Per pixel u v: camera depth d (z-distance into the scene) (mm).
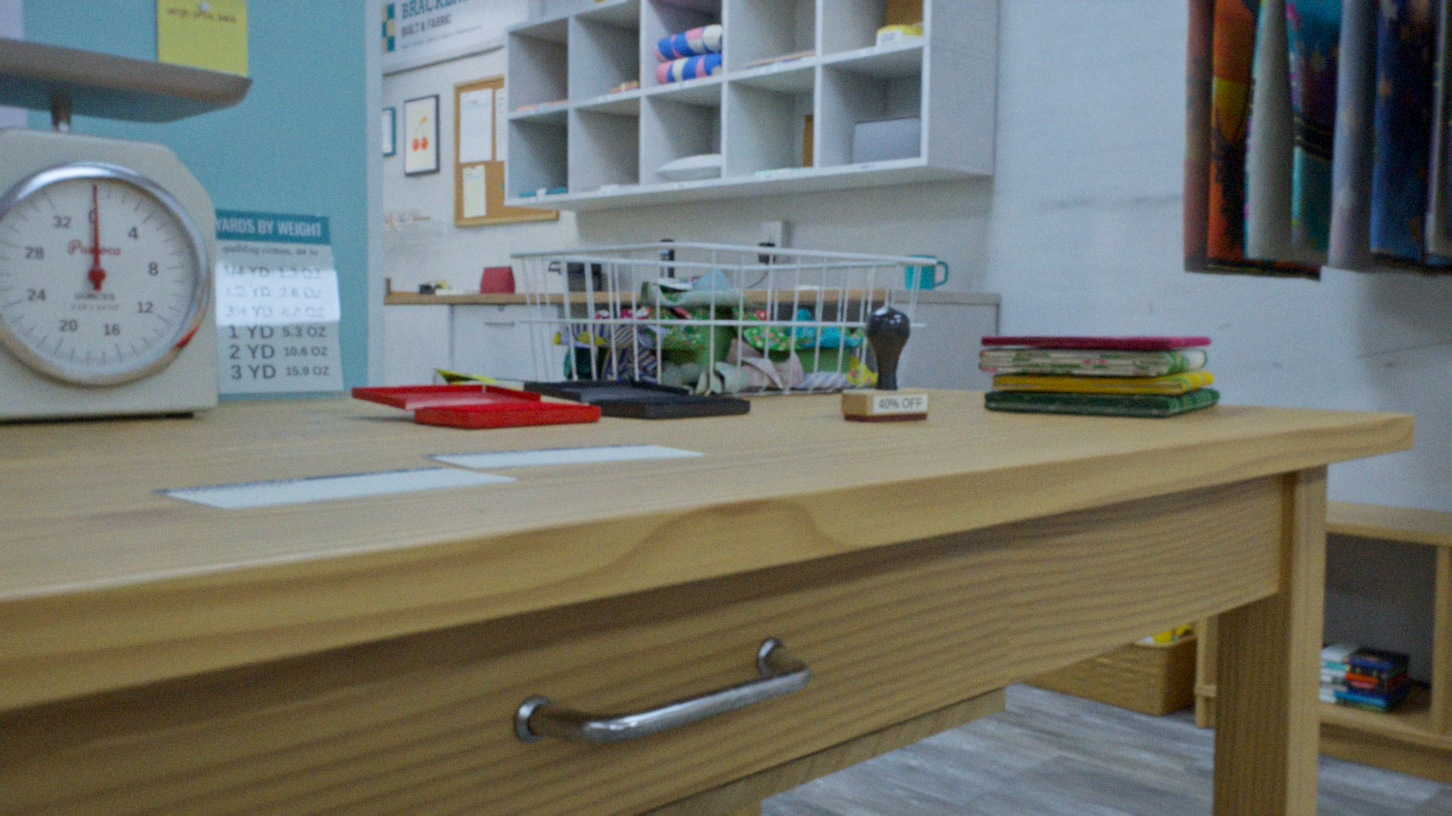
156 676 322
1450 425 2638
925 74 3153
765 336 1149
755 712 560
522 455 606
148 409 798
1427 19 2249
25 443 648
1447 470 2645
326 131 1177
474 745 455
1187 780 2361
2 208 725
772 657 552
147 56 1062
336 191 1186
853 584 604
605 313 1245
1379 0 2069
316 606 352
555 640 479
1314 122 2256
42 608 303
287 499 449
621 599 501
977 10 3277
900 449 668
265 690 399
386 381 4622
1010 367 970
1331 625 2816
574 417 809
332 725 415
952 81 3216
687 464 584
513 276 4647
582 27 4127
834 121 3434
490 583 393
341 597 357
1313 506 989
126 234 782
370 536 380
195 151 1093
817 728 590
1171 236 3038
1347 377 2774
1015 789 2302
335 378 1035
